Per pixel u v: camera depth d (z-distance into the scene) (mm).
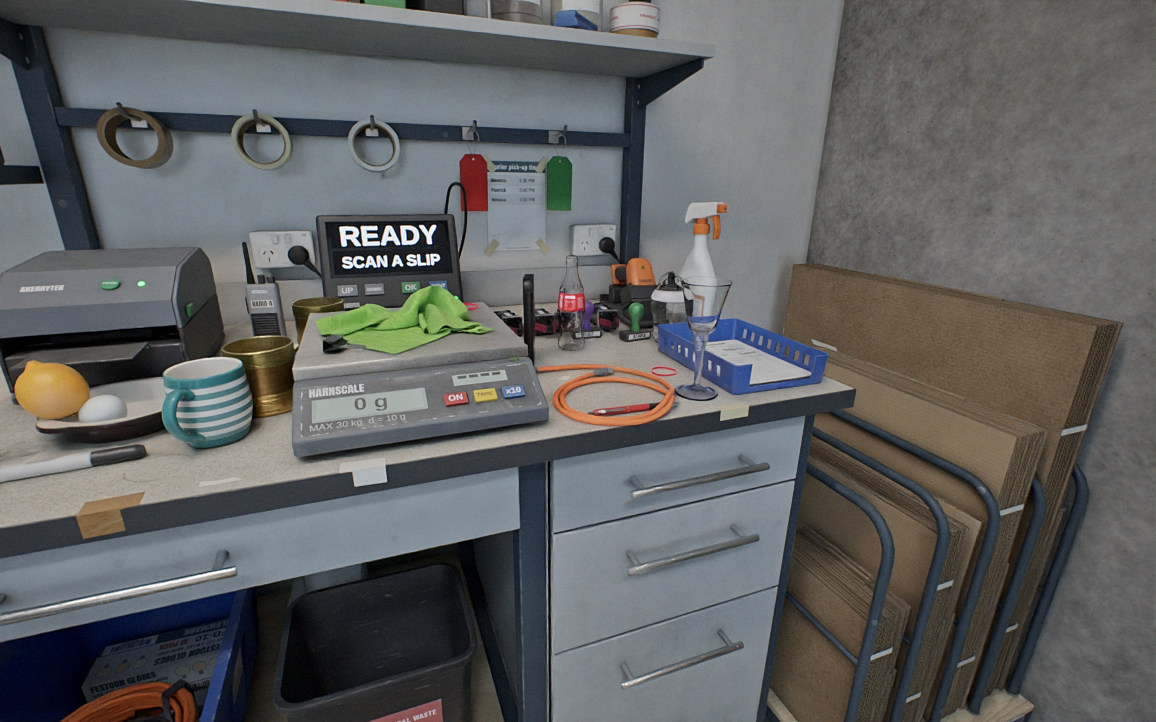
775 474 895
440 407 670
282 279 1199
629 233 1416
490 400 690
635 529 820
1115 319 1022
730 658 1002
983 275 1232
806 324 1552
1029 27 1100
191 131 1063
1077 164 1051
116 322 759
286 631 904
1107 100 1000
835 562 1111
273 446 654
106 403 650
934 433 1086
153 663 1090
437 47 1018
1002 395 1084
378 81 1152
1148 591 1019
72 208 996
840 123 1547
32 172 939
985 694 1224
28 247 1027
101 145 940
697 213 1078
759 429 851
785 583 1029
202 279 938
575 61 1123
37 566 543
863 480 1131
